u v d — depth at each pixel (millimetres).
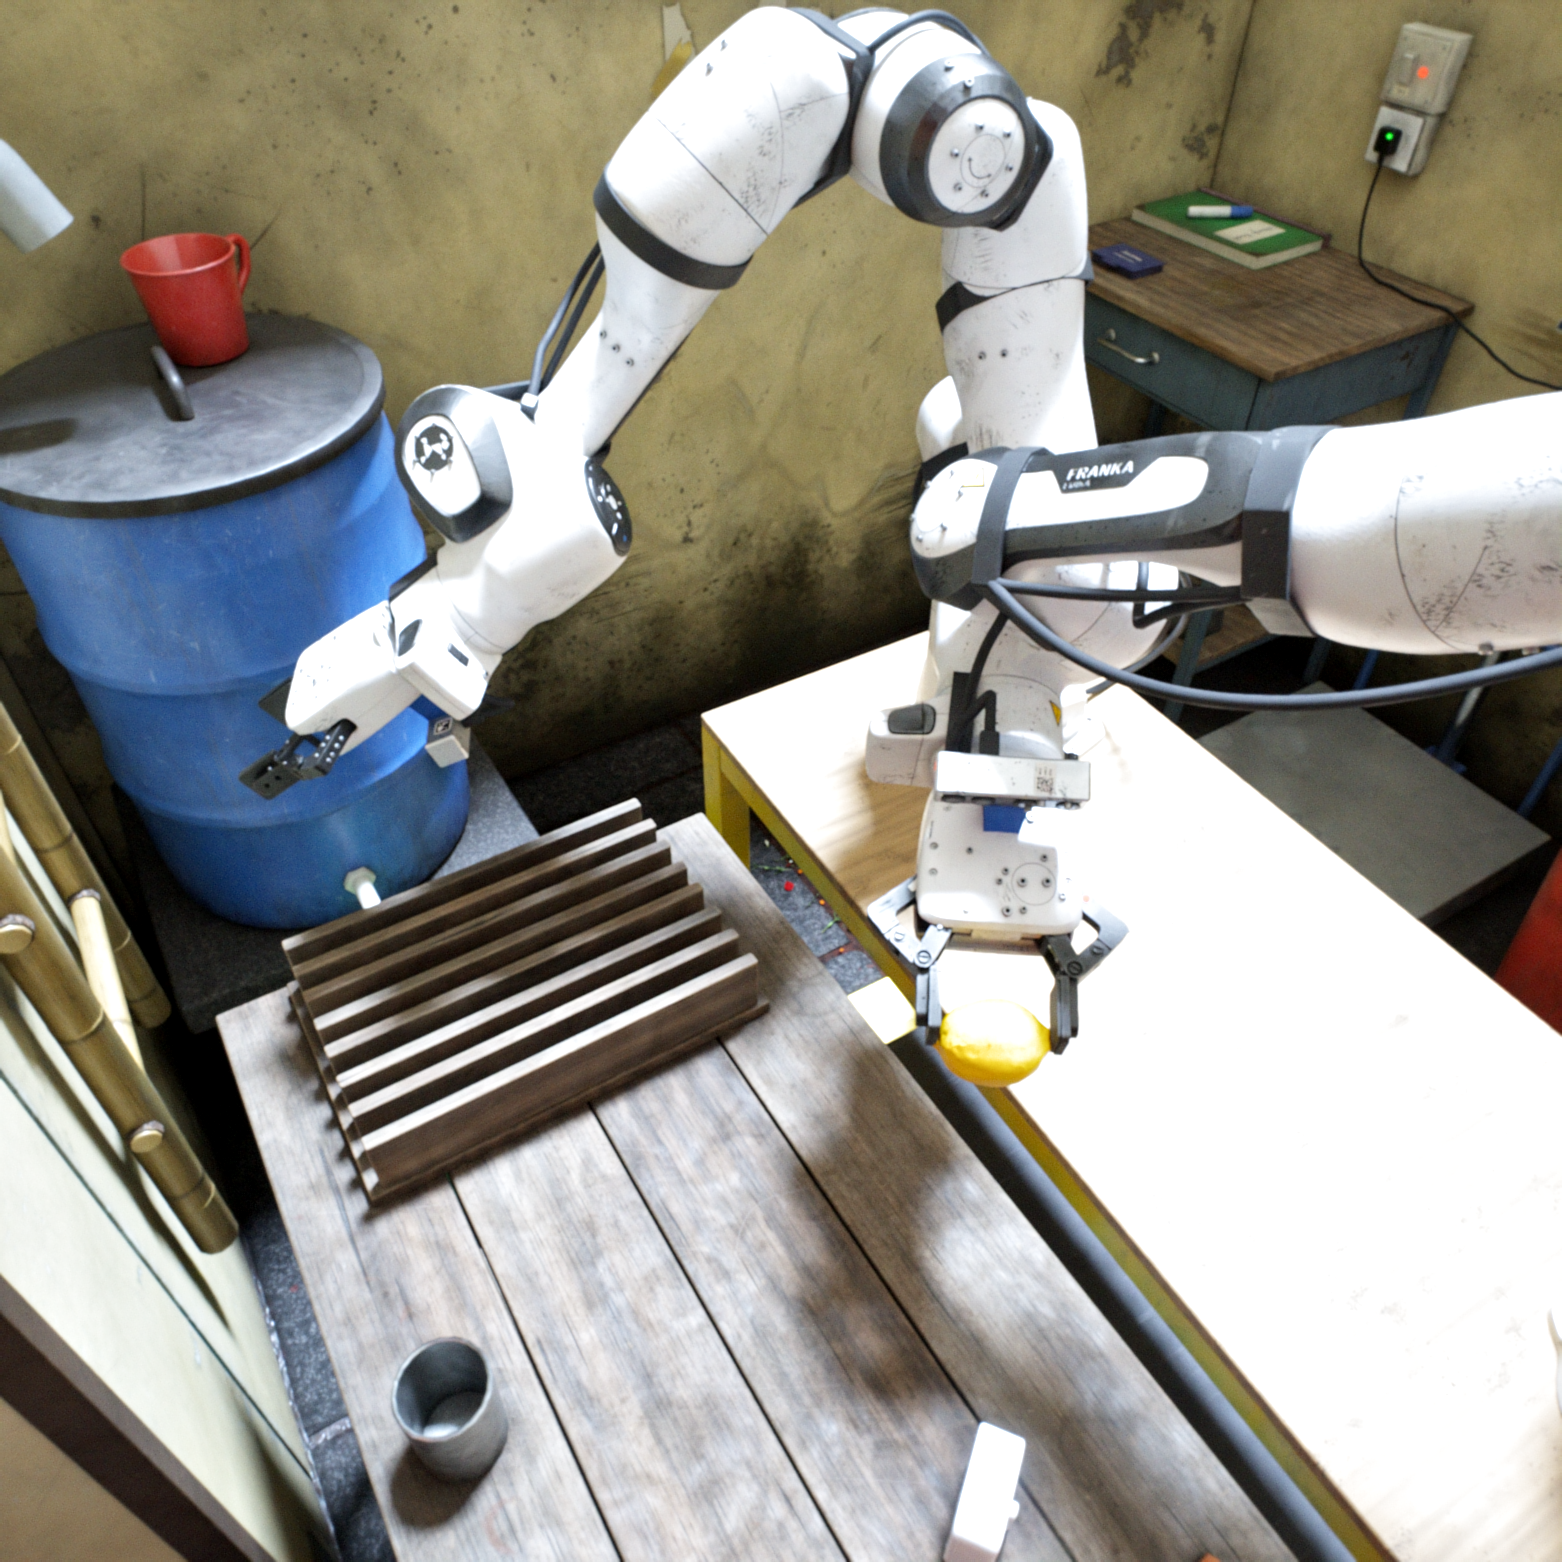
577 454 880
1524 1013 1071
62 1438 797
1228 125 2398
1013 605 675
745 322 2105
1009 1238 936
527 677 2320
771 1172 976
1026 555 690
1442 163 2074
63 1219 910
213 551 1300
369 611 954
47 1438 794
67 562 1299
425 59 1608
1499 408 527
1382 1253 914
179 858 1643
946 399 1105
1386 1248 917
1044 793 716
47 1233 857
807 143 794
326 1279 913
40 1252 823
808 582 2563
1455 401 2203
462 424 846
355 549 1415
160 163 1523
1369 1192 949
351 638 935
